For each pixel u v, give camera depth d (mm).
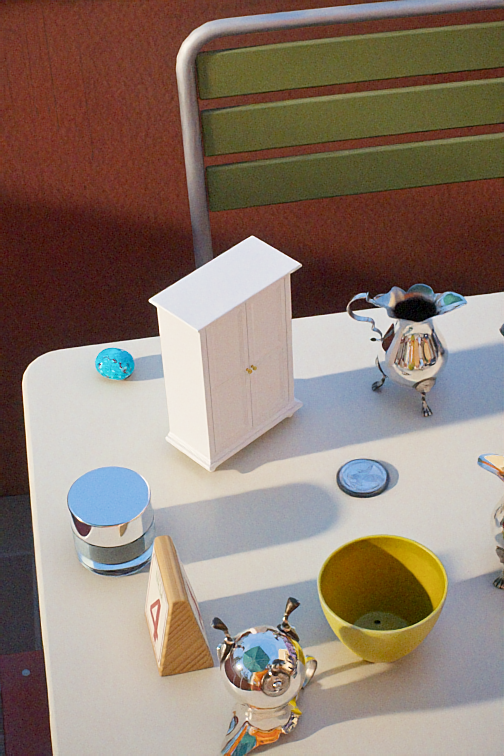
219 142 1908
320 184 1951
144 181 2118
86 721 1258
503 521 1304
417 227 2216
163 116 2054
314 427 1490
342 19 1847
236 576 1363
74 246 2176
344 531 1394
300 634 1313
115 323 2273
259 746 1233
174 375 1411
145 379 1550
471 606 1324
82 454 1479
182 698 1271
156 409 1518
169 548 1269
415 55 1883
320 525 1401
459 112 1927
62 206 2131
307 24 1845
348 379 1535
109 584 1363
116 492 1353
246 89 1879
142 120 2055
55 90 2011
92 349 1586
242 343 1392
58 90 2011
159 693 1275
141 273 2219
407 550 1294
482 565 1357
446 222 2215
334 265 2245
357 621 1314
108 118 2047
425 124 1929
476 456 1452
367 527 1396
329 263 2242
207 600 1345
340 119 1913
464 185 2176
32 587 2340
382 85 2057
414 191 2175
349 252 2233
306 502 1421
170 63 2003
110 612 1340
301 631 1315
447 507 1408
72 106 2029
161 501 1431
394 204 2186
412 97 1910
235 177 1933
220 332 1364
